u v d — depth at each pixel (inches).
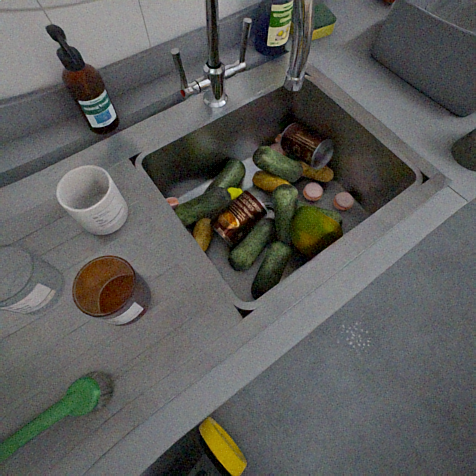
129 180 21.15
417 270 56.59
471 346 51.29
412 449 45.24
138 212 20.12
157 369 16.18
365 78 26.42
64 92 21.97
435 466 44.88
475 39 22.04
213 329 17.12
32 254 18.63
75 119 23.56
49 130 23.02
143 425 15.18
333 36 28.75
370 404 47.07
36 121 22.39
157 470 43.07
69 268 18.38
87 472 14.52
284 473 43.26
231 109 24.25
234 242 25.41
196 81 22.08
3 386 15.79
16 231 19.32
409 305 53.77
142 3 21.29
